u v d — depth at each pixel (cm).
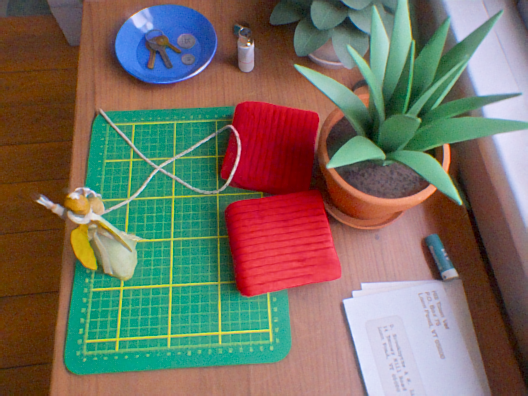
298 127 49.3
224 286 45.2
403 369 41.7
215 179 50.3
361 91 55.9
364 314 43.8
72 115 149.3
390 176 41.2
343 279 45.8
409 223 48.5
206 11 61.5
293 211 45.4
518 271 43.4
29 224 133.1
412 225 48.4
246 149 48.3
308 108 54.8
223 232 47.7
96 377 41.9
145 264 46.2
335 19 48.3
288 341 43.0
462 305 44.7
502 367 42.4
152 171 50.7
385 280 45.8
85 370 41.9
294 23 60.6
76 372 41.8
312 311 44.5
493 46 46.0
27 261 128.3
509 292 45.1
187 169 50.9
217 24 60.5
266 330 43.4
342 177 41.4
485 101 29.7
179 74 56.3
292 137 48.8
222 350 42.6
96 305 44.4
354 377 41.9
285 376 41.9
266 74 57.0
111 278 45.5
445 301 44.4
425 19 58.3
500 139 41.3
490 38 46.4
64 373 42.1
